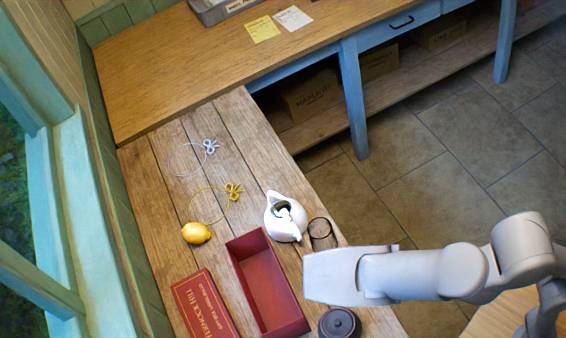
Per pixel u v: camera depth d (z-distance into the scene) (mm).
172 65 1762
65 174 1110
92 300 875
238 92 1580
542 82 2360
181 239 1277
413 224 2060
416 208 2104
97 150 1325
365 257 598
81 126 1207
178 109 1600
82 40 1911
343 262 600
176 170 1433
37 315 2153
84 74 1605
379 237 2063
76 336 788
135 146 1541
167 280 1208
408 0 1690
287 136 2222
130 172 1474
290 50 1653
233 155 1417
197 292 1133
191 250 1255
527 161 2102
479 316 1012
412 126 2389
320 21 1719
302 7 1800
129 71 1810
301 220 1167
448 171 2178
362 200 2198
